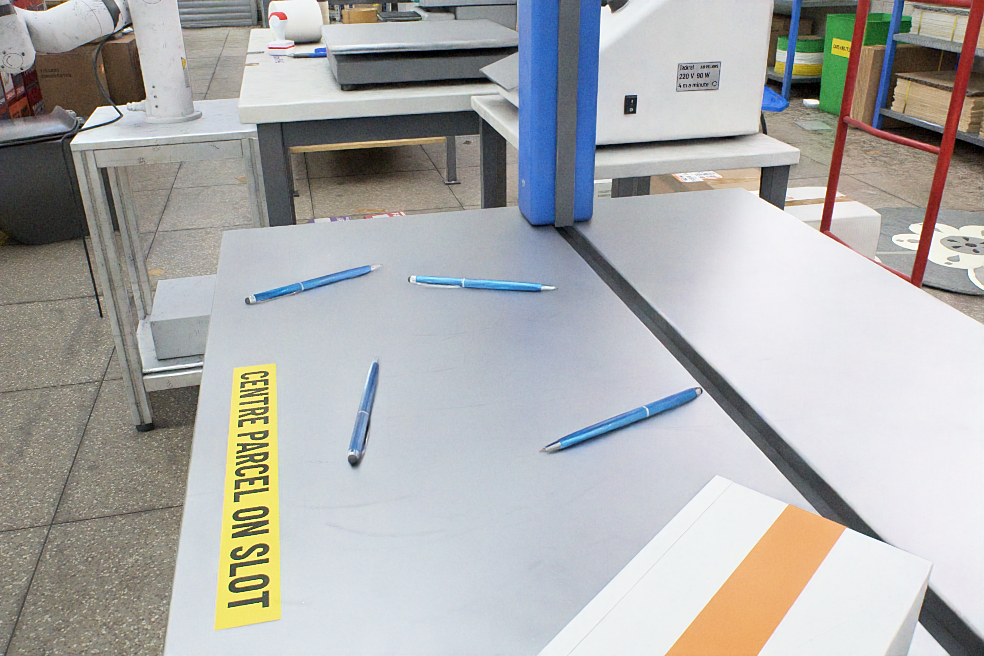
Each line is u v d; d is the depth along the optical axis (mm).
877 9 5249
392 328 673
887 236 3093
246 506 470
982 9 1596
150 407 1982
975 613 392
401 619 393
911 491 476
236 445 525
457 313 697
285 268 791
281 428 542
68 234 3175
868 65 4532
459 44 1492
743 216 915
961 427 535
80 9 1710
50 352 2349
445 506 469
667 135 1097
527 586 412
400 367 615
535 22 800
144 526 1668
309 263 802
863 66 4565
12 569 1559
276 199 1496
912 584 309
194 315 1960
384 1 3418
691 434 531
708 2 1034
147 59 1787
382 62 1484
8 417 2041
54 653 1378
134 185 3835
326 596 407
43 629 1425
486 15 1927
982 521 452
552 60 818
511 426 542
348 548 438
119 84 4613
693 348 642
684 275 766
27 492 1771
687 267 784
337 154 4299
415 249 833
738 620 294
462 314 696
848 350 632
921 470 494
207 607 401
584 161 869
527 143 864
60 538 1637
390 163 4130
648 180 1554
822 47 5411
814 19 5885
